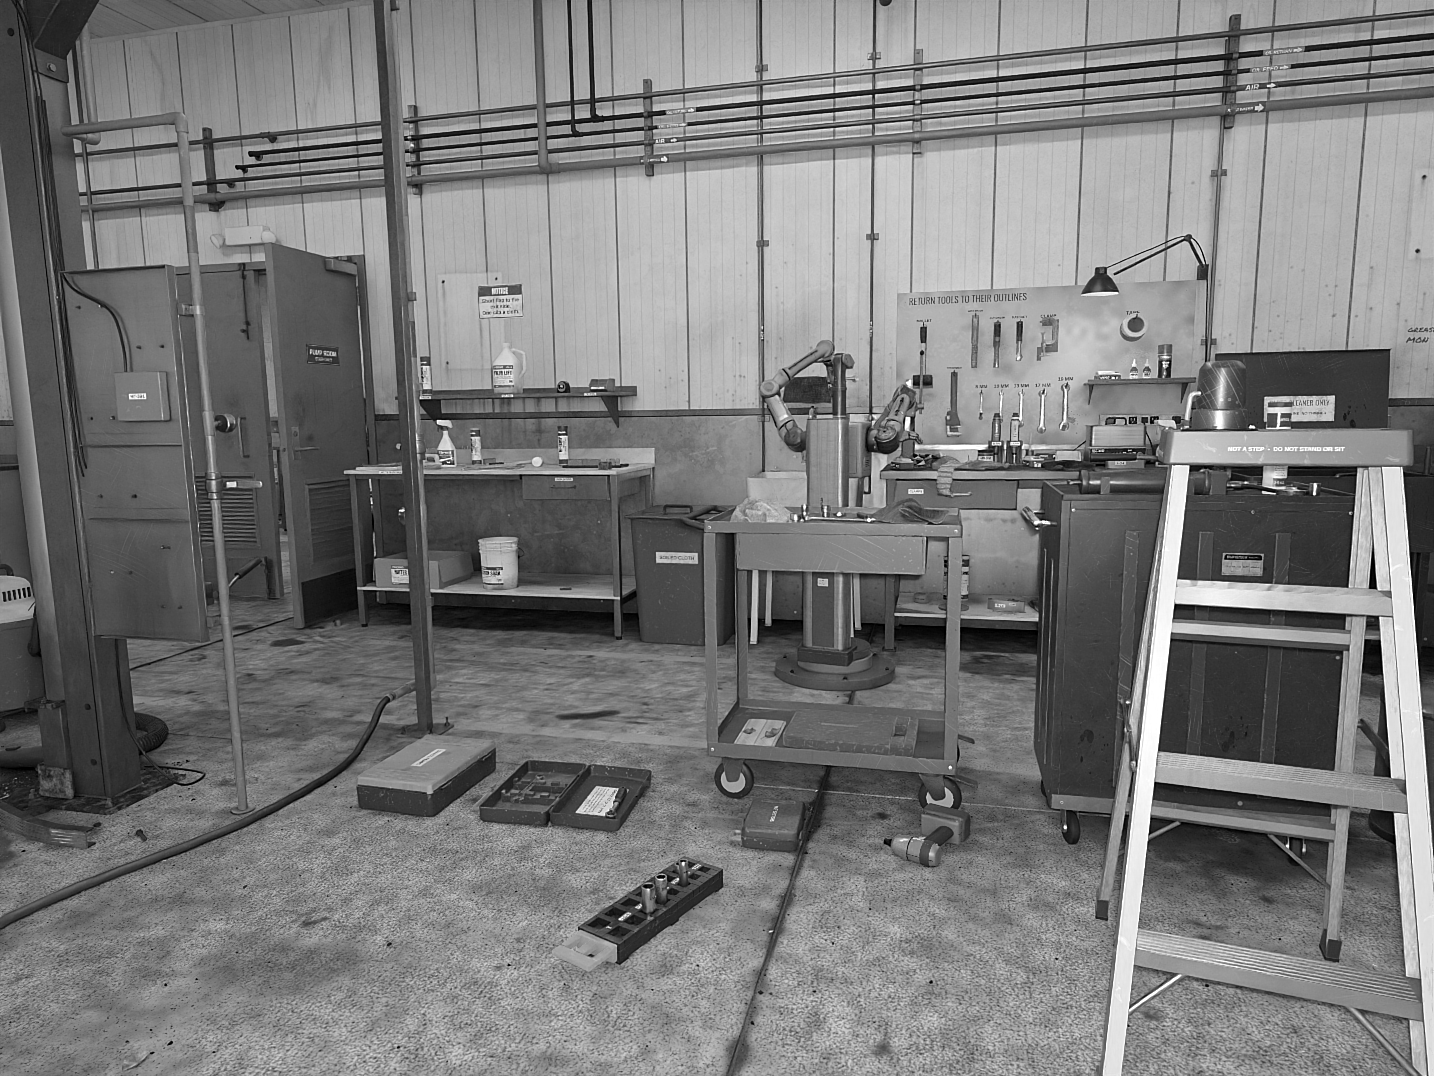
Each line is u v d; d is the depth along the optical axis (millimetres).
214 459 2662
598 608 5560
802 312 5013
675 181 5085
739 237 5041
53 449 2751
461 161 5313
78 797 2901
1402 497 1469
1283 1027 1767
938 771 2640
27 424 2755
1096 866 2397
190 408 6076
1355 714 1750
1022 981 1921
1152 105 4460
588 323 5324
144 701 3926
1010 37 4572
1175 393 4582
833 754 2711
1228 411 1578
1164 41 4351
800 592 5235
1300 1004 1834
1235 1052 1701
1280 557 2236
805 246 4960
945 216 4764
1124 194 4544
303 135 5607
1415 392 4356
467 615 5525
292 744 3387
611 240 5221
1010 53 4582
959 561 2543
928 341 4839
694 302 5153
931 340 4835
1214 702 2323
